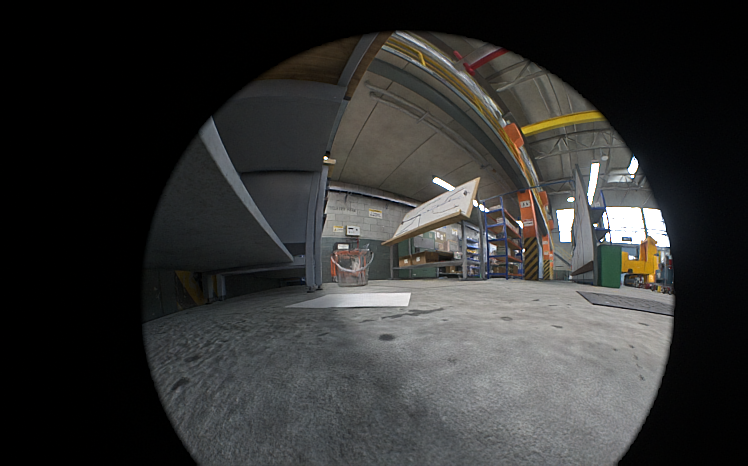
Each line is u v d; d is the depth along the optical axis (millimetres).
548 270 6656
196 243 109
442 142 1998
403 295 424
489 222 6320
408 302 305
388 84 766
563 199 9326
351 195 3319
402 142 2040
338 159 2305
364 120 1409
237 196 80
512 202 4007
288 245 754
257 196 525
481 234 1907
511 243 2951
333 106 224
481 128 1468
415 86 772
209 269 314
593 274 1188
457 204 1842
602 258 1054
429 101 1076
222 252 213
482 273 1991
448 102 1003
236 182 68
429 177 3296
